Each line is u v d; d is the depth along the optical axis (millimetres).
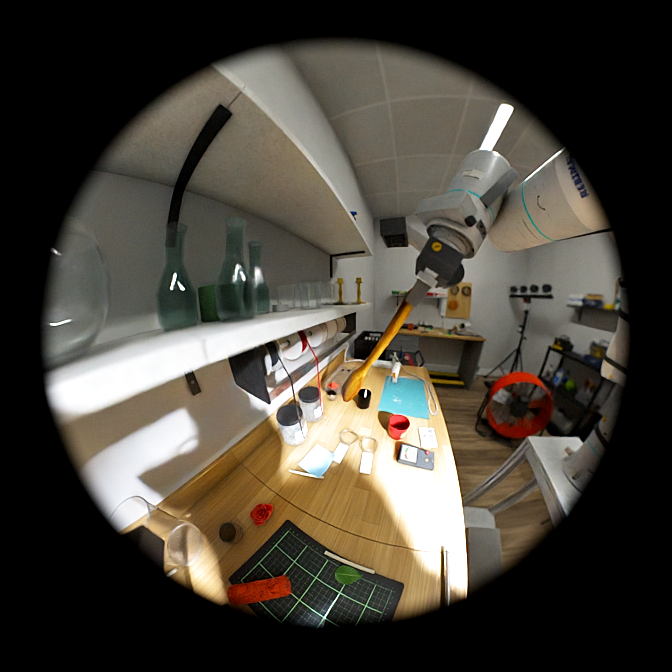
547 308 779
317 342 437
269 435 380
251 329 118
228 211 214
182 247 153
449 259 141
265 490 205
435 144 482
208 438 209
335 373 824
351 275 1095
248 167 125
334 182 653
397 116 330
